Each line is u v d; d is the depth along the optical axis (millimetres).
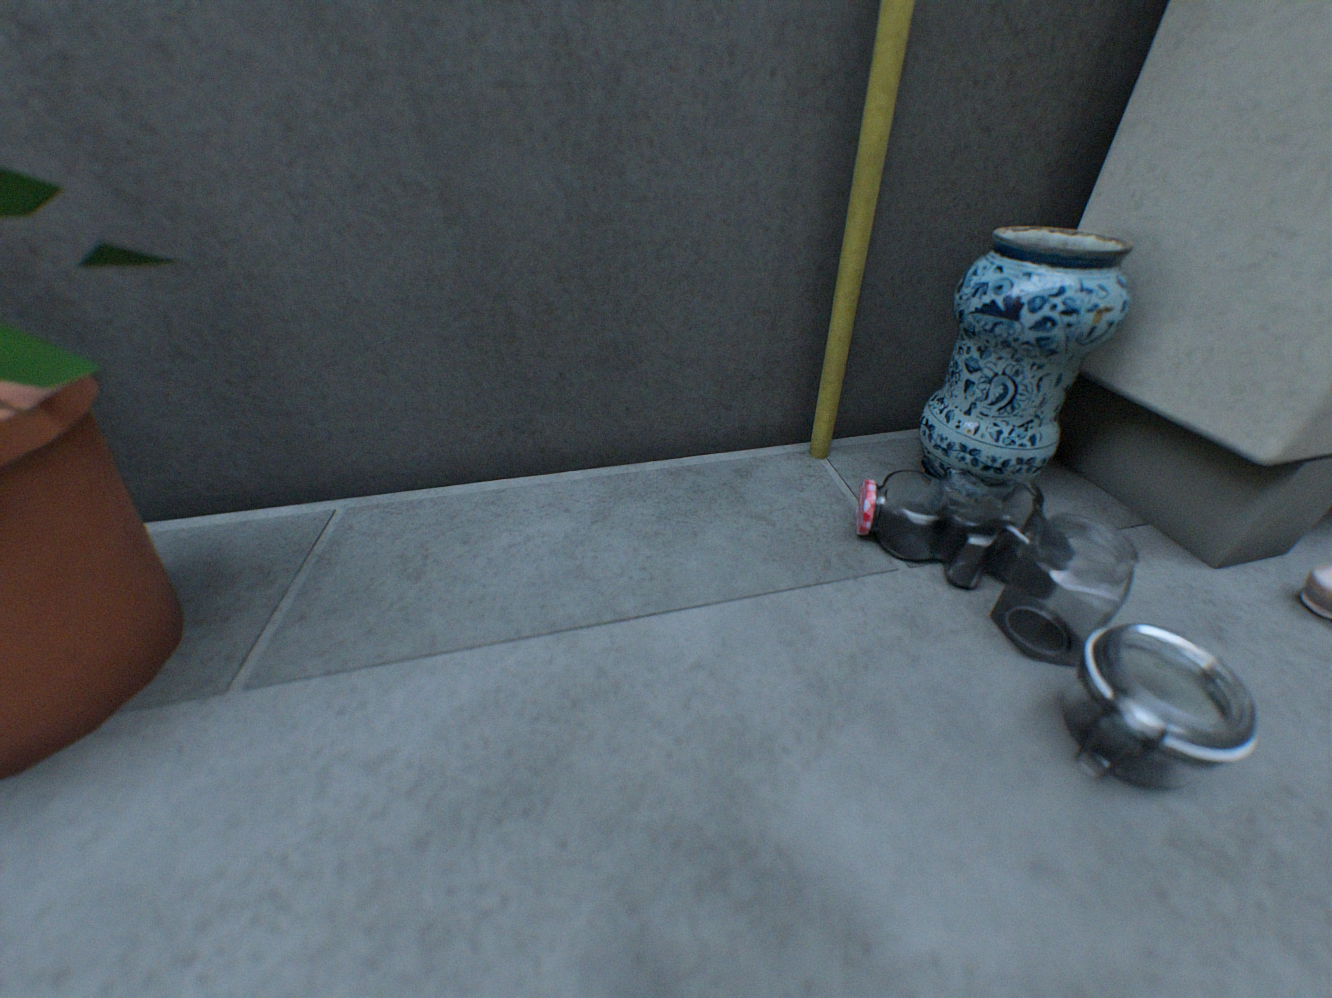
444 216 432
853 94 452
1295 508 451
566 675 383
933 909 271
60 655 315
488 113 400
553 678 381
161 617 381
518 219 446
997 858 291
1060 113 505
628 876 282
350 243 427
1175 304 450
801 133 460
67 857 286
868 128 438
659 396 577
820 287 549
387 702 364
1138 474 543
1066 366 460
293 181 396
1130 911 272
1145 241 469
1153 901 275
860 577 470
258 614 425
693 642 409
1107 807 313
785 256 521
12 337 269
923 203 523
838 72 440
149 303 418
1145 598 453
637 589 452
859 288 517
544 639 410
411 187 415
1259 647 411
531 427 562
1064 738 348
